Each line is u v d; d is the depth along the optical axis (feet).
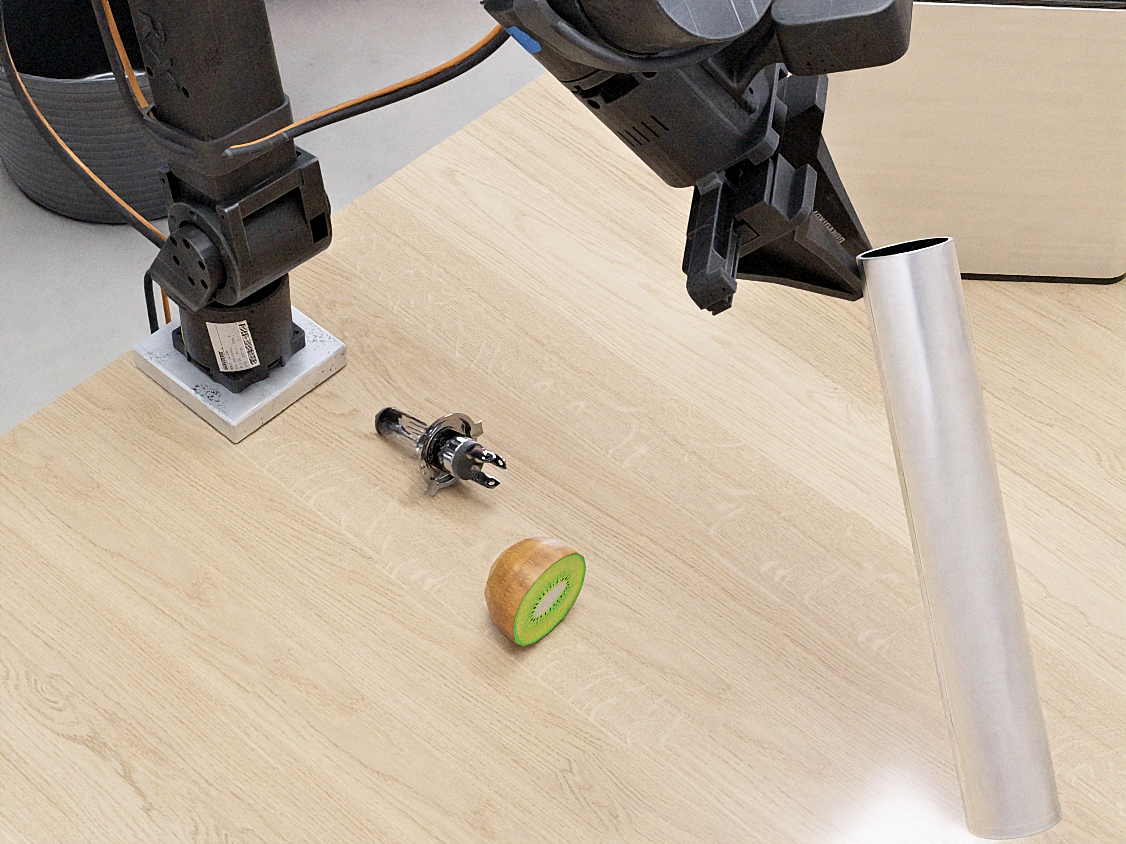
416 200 4.502
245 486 3.997
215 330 3.977
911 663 3.780
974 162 4.163
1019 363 4.248
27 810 3.546
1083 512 4.010
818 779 3.623
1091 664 3.790
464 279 4.357
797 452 4.085
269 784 3.589
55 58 8.211
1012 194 4.220
